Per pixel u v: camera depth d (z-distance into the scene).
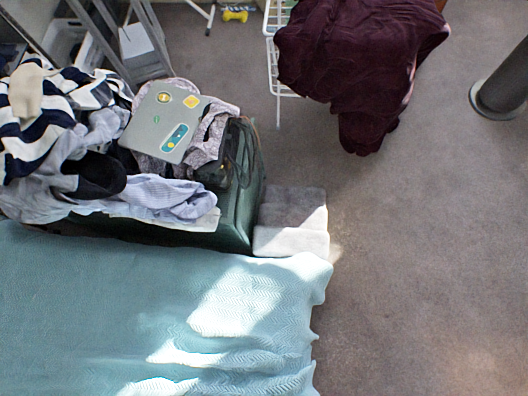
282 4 2.283
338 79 1.314
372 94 1.329
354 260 1.665
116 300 1.174
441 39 1.291
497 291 1.543
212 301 1.151
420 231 1.683
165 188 0.910
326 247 1.362
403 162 1.830
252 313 1.116
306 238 1.385
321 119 1.989
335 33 1.188
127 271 1.225
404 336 1.517
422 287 1.585
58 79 0.922
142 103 1.079
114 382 1.080
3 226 1.434
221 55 2.261
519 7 2.135
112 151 1.089
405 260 1.639
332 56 1.212
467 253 1.619
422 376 1.452
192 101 1.119
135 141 1.014
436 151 1.833
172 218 0.969
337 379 1.483
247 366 1.016
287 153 1.929
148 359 1.058
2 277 1.270
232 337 1.061
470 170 1.772
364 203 1.769
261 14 2.361
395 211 1.734
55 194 0.850
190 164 1.009
